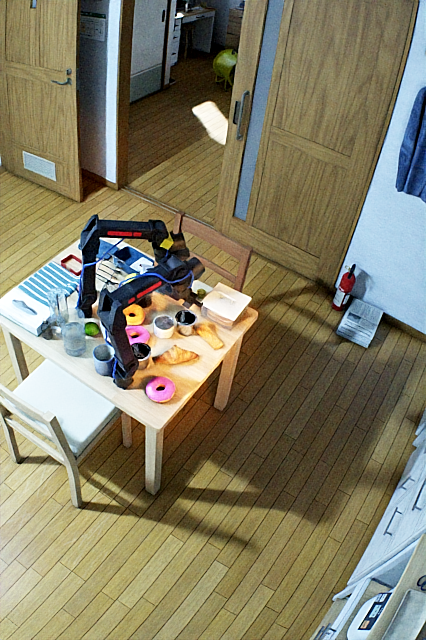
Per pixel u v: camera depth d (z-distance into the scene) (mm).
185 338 2025
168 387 1813
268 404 2684
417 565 1267
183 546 2114
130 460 2385
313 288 3331
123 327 1573
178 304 2147
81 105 3541
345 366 2908
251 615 1904
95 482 2284
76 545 2056
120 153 3656
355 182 2763
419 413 2716
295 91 2627
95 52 3160
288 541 2167
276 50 2526
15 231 3449
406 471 2299
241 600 1953
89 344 1957
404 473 2320
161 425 1748
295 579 2036
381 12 2054
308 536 2189
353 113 2518
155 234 1834
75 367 1876
